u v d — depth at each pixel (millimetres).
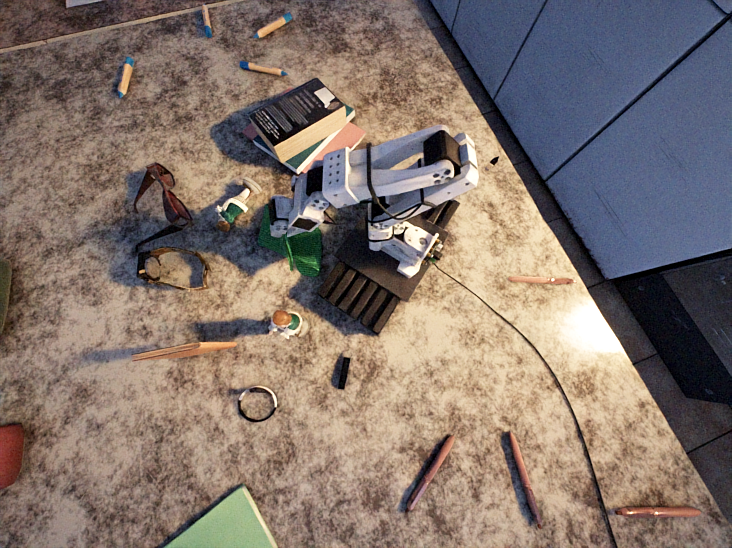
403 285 444
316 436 421
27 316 463
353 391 440
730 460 1224
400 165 563
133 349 451
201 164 554
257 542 375
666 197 1050
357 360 454
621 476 415
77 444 412
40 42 649
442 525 393
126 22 671
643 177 1099
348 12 688
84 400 429
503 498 404
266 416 428
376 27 675
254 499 397
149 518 388
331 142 564
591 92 1175
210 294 480
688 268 1114
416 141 249
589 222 1388
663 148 1008
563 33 1201
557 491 407
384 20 683
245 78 620
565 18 1173
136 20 674
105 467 404
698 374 1209
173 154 559
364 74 631
